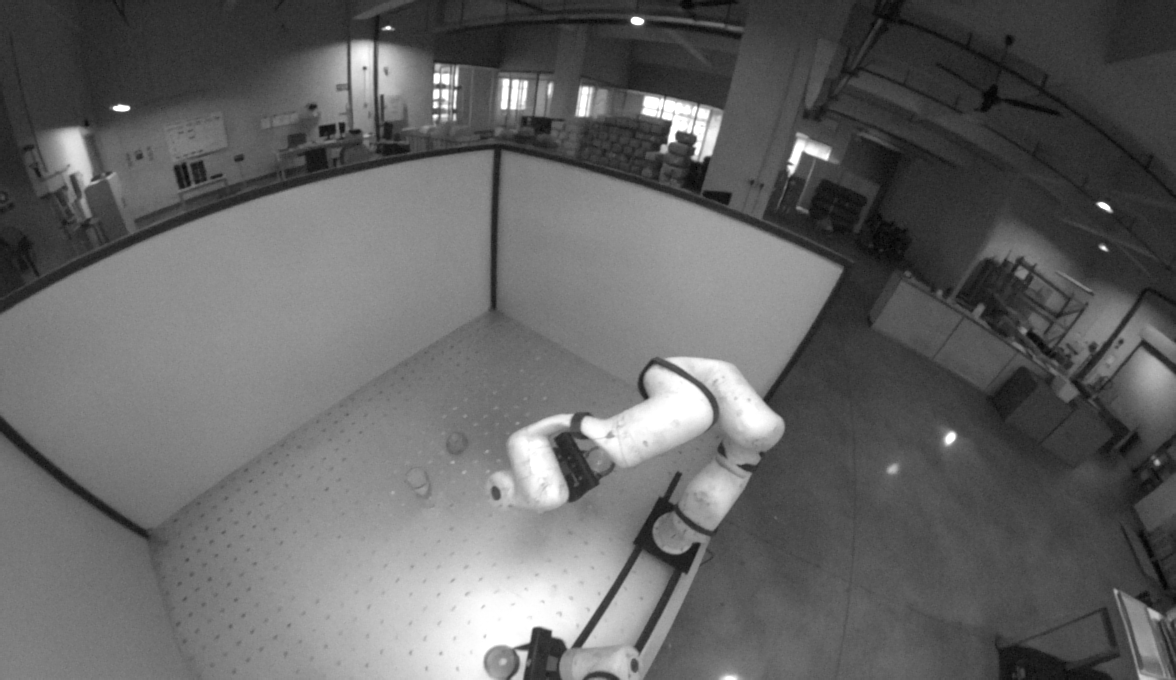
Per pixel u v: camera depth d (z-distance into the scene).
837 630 1.079
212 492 0.615
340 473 0.818
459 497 0.857
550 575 0.724
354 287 0.919
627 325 1.208
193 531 0.505
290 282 0.724
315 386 0.910
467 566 0.714
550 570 0.735
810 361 3.021
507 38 9.376
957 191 6.602
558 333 1.433
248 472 0.712
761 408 0.466
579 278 1.234
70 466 0.237
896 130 7.081
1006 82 1.874
